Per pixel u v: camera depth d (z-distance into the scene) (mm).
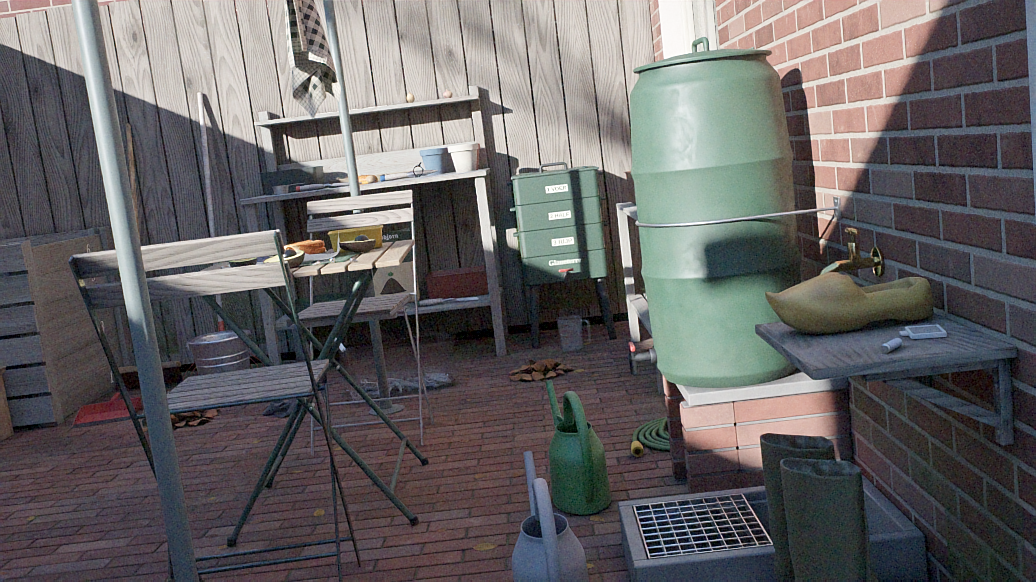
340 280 5021
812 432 2298
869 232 2015
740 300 2243
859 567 1561
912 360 1433
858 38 1945
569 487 2474
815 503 1541
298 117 4754
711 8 3871
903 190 1803
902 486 1996
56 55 4875
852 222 2116
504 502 2636
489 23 4835
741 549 1907
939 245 1670
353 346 6033
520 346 4710
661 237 2298
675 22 4536
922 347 1484
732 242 2223
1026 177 1349
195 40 4859
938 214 1659
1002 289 1459
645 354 2446
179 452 3537
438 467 3002
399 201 3490
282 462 3257
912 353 1456
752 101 2202
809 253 2483
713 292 2248
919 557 1879
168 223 4988
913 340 1535
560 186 4496
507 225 4974
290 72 4877
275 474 2996
